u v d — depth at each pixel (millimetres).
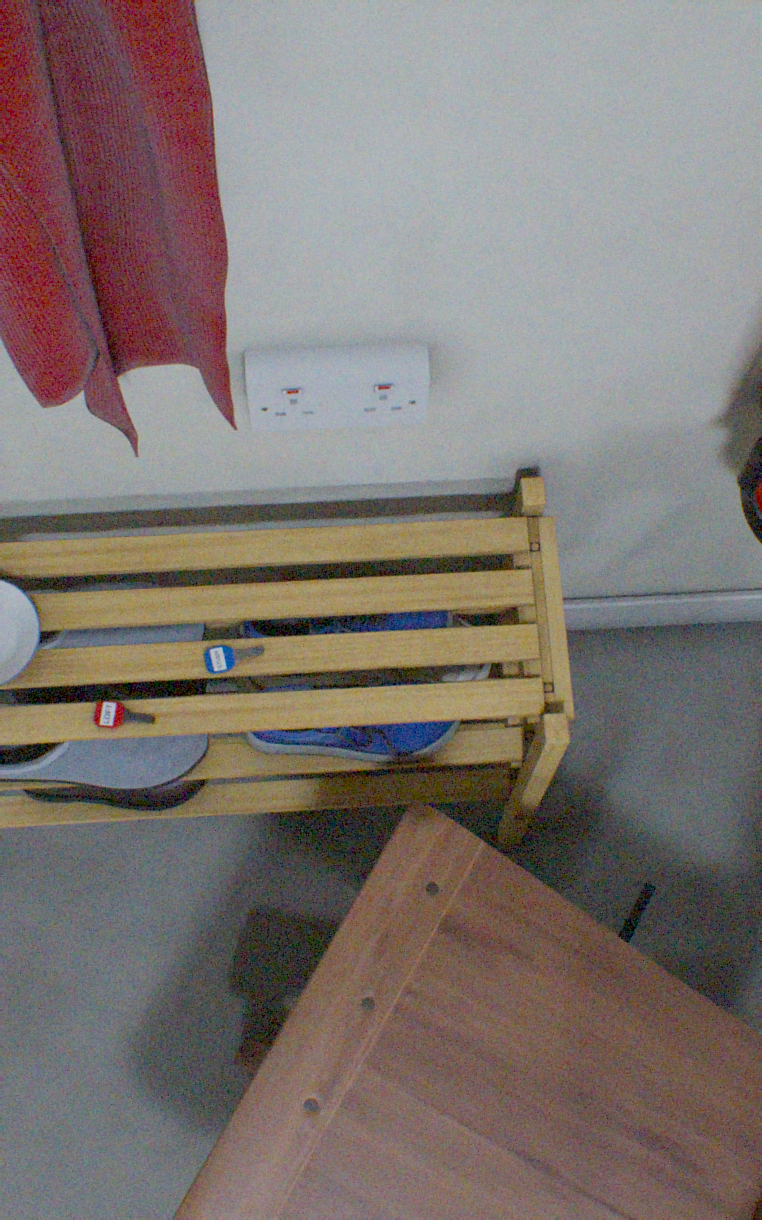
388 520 1735
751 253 1265
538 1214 1451
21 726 1526
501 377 1437
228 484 1620
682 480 1682
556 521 1768
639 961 1518
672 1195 1460
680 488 1702
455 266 1256
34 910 1971
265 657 1552
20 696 1819
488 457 1597
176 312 1213
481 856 1525
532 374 1435
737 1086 1489
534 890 1521
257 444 1536
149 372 1387
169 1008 1939
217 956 1959
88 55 955
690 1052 1499
